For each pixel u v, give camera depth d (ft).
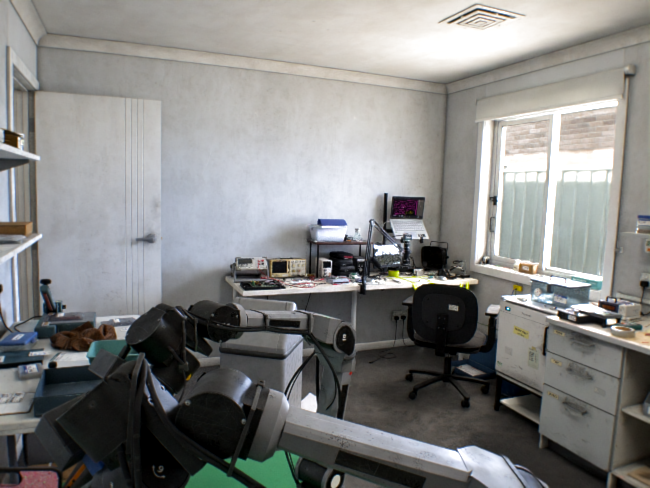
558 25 9.151
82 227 11.091
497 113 12.585
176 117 11.996
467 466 1.276
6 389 5.247
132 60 11.467
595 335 7.880
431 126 14.782
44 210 10.753
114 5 8.864
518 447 9.143
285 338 8.041
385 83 13.999
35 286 10.975
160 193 11.659
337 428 1.283
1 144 4.408
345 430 1.285
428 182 14.961
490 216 13.612
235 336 2.457
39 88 10.798
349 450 1.227
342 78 13.491
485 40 10.289
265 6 8.805
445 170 15.004
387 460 1.229
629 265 9.489
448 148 14.848
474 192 13.778
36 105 10.458
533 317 9.626
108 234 11.320
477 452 1.392
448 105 14.807
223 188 12.632
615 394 7.620
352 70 13.342
